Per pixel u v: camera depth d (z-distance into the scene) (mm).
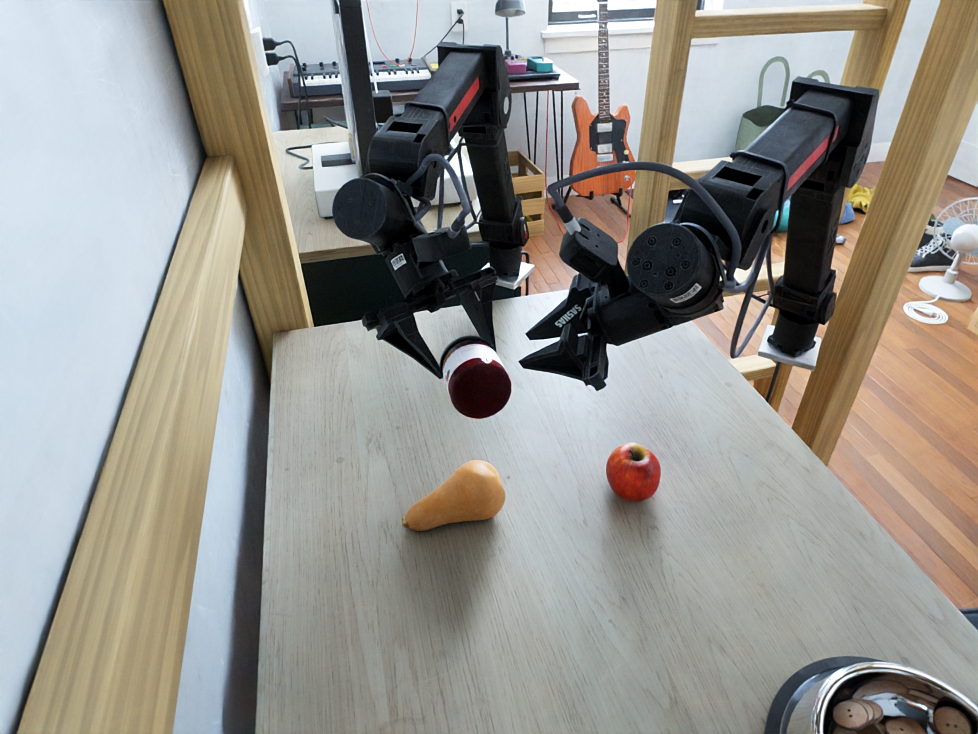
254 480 898
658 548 713
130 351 508
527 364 644
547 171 3328
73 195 447
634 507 760
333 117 2887
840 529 734
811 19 1176
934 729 540
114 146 546
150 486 397
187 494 455
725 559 701
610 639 626
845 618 643
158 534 387
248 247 985
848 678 544
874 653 614
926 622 640
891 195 1341
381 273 1284
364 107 1219
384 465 816
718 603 657
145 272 575
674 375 968
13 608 303
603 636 628
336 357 1005
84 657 307
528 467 813
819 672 588
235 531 746
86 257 453
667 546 715
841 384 1601
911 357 2236
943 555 1566
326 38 2700
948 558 1559
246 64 844
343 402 916
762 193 543
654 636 628
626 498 750
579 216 3205
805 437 1740
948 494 1725
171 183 712
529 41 2934
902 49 3496
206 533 632
